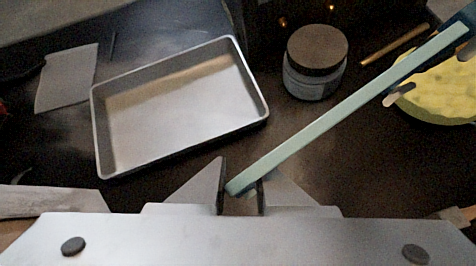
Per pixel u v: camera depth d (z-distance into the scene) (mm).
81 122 530
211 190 118
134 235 77
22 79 604
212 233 77
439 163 393
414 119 427
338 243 74
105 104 533
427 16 508
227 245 73
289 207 102
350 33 520
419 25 485
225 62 537
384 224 80
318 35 417
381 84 123
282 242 74
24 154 518
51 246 73
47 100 557
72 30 657
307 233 77
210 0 625
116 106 532
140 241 75
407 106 409
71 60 605
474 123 405
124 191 452
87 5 2142
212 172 133
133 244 74
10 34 2128
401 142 415
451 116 382
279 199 111
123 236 76
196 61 538
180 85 529
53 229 79
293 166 425
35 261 69
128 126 507
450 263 68
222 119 481
